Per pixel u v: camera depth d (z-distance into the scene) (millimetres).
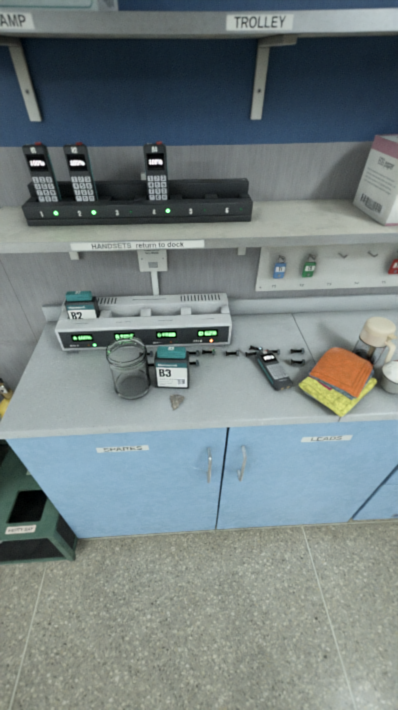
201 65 683
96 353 967
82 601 1249
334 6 638
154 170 712
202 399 835
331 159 816
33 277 992
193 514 1204
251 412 803
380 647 1155
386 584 1288
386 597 1258
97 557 1356
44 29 469
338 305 1106
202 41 659
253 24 476
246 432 842
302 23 479
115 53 664
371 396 841
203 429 821
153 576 1306
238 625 1195
